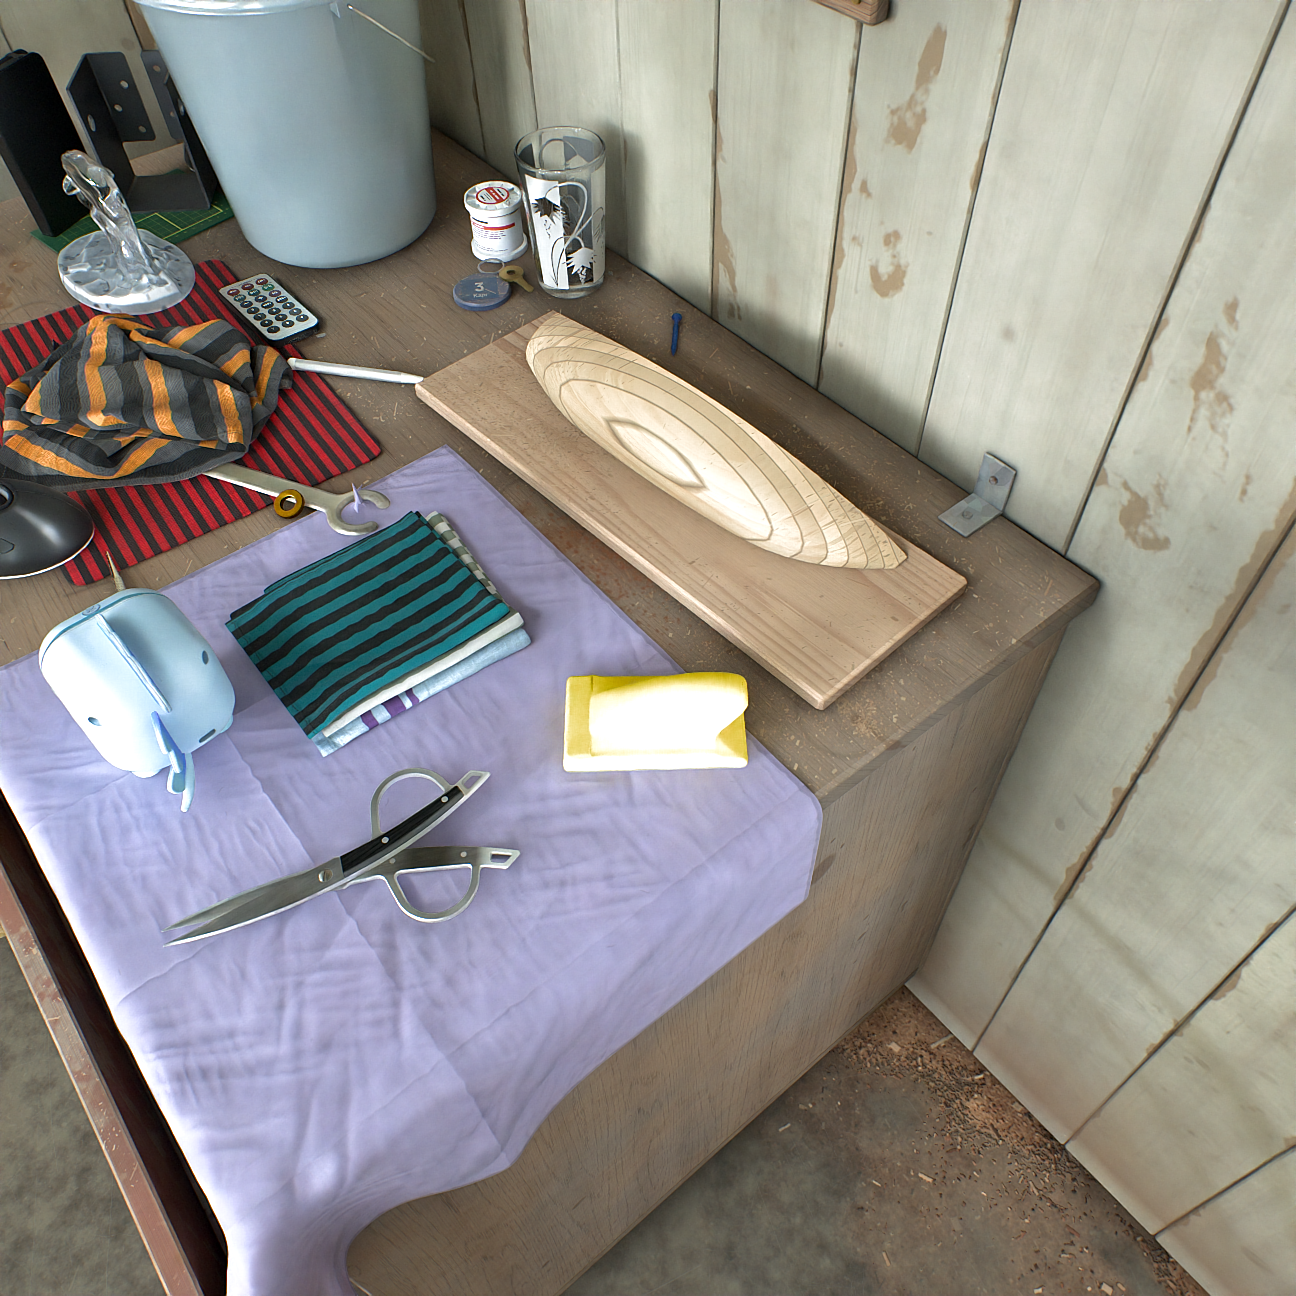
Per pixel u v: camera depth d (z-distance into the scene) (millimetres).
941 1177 1367
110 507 907
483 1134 656
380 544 858
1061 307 743
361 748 753
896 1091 1432
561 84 1074
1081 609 841
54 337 1058
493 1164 691
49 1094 1460
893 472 916
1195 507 740
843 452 933
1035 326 767
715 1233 1334
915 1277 1301
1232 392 677
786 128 862
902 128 774
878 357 910
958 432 879
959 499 893
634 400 887
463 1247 866
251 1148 591
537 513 896
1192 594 779
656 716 719
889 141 789
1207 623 781
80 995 888
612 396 899
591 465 907
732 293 1023
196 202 1204
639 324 1056
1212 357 676
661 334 1045
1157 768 896
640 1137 1018
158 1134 854
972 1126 1403
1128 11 613
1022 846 1108
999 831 1127
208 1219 843
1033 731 999
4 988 1553
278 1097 608
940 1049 1464
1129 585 820
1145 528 781
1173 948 1000
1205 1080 1067
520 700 774
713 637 808
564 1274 1163
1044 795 1035
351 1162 589
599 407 906
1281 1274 1137
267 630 813
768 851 706
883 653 780
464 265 1127
